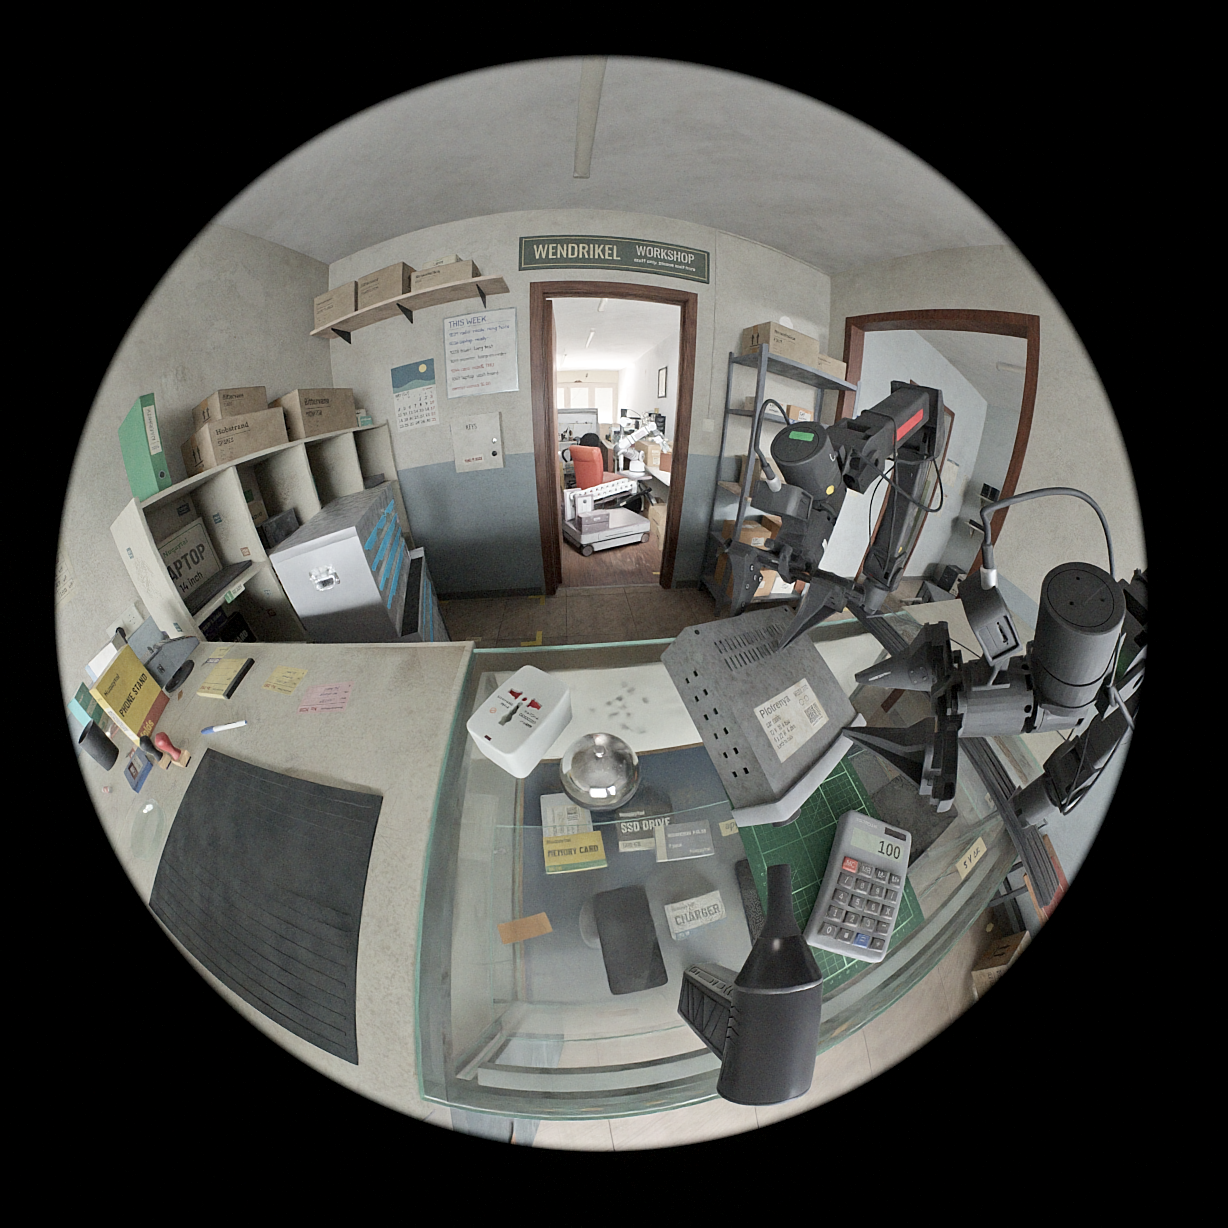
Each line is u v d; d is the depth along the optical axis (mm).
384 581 729
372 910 137
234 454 478
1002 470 1349
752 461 1444
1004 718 75
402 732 310
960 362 987
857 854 164
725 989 73
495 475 1732
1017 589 502
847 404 1351
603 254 985
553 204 727
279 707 297
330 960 76
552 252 953
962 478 1862
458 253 869
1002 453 1280
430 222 664
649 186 576
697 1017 70
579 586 2380
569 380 7220
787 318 1208
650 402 4867
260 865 116
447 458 1618
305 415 771
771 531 1871
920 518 2213
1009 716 72
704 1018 64
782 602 2231
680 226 867
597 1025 134
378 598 666
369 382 1225
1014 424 976
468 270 844
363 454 1443
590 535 2688
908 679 178
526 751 268
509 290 1074
